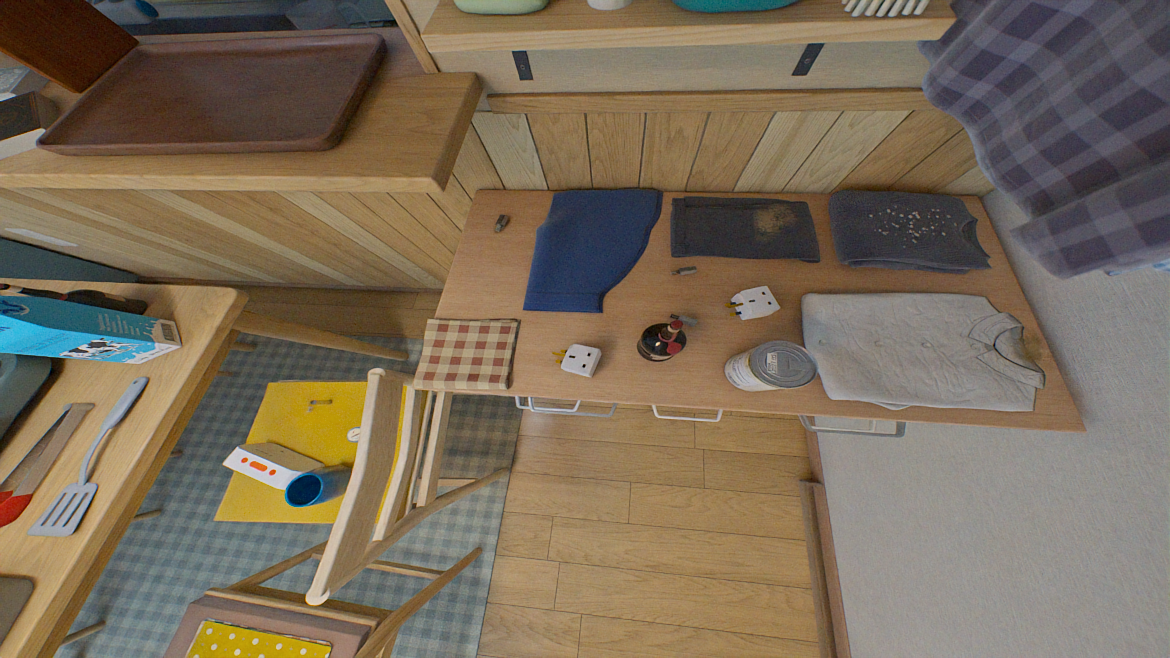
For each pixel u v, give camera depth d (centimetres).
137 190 80.6
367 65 44.3
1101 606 44.3
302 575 106.0
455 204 77.5
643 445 116.0
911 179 60.0
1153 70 19.4
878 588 80.2
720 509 106.8
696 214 62.3
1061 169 23.9
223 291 69.2
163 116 44.5
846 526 92.5
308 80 46.0
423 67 45.3
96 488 54.2
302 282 145.1
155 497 118.4
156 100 46.2
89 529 52.0
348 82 45.2
